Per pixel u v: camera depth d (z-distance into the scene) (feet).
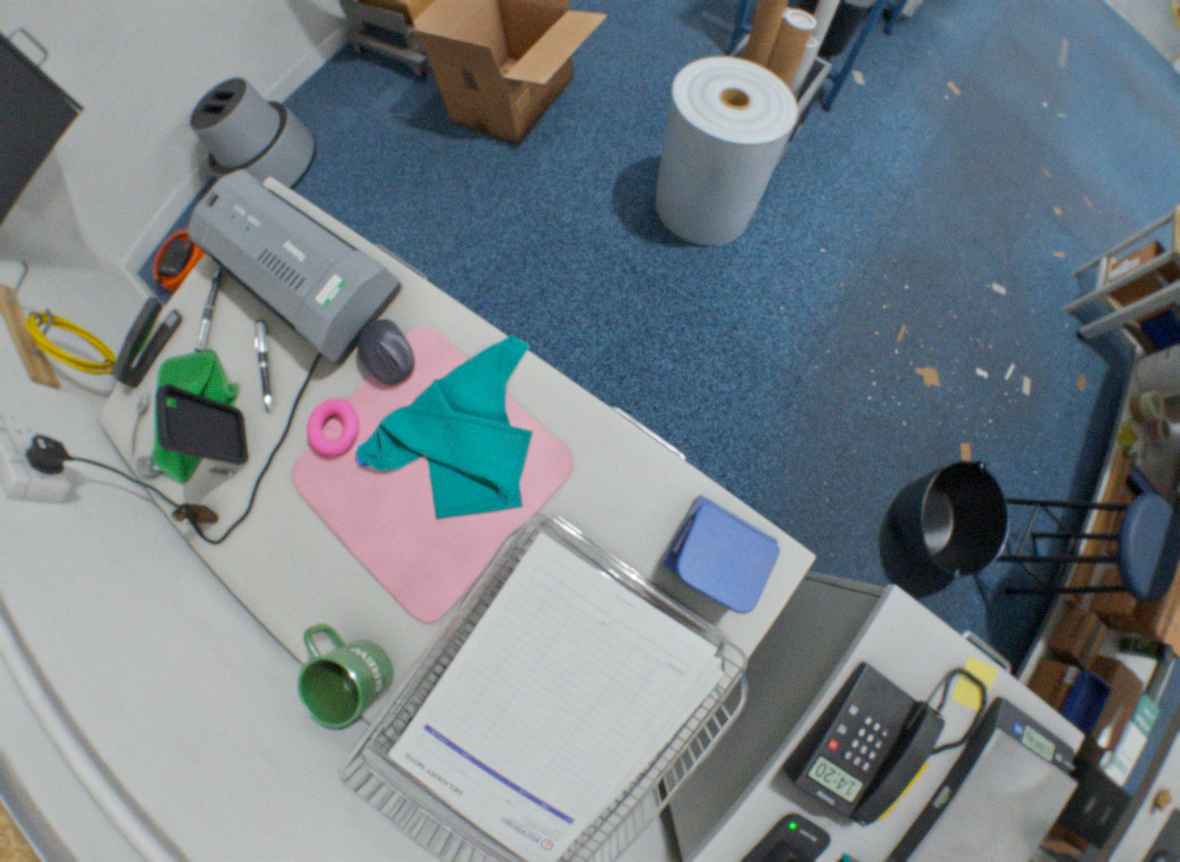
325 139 5.411
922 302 5.061
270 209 1.850
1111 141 5.672
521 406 1.976
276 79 5.239
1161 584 2.588
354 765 1.573
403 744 1.466
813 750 1.931
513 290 5.049
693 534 1.711
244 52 4.528
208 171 5.269
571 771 1.459
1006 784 1.826
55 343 2.195
